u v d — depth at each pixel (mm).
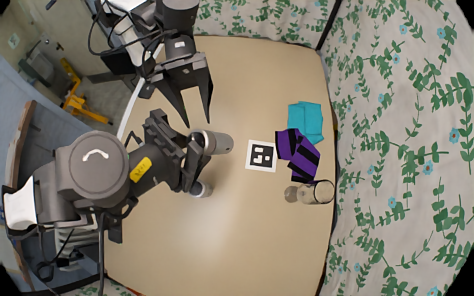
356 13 356
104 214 122
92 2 692
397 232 184
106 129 1602
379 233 239
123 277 380
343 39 489
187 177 217
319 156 521
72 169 80
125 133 578
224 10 598
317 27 595
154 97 629
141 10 214
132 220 467
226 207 486
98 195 86
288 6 534
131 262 409
